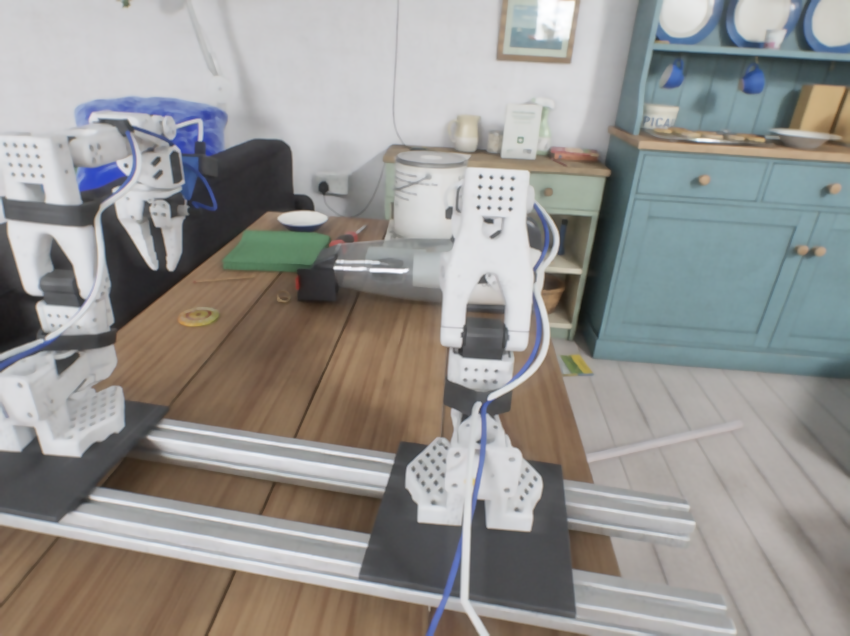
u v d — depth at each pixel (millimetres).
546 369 699
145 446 510
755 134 2095
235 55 2294
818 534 1464
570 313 2418
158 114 1754
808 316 2131
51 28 2304
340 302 852
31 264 471
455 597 364
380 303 856
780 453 1768
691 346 2220
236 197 1384
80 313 455
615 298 2154
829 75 2125
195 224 1174
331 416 588
